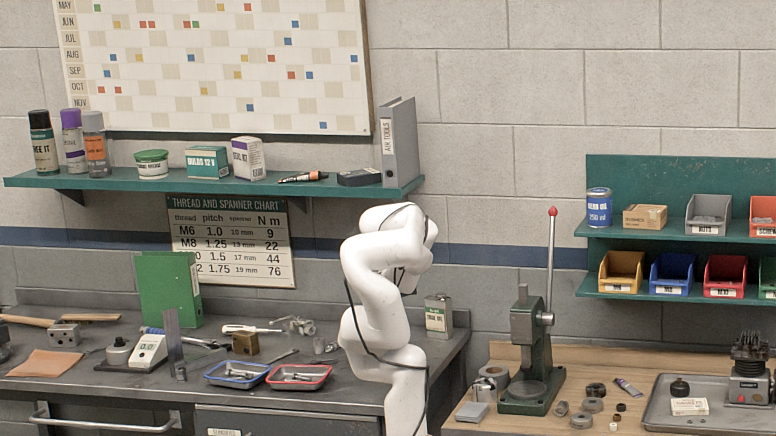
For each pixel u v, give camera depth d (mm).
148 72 3535
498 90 3366
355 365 2661
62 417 4049
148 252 3644
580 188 3405
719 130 3268
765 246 3329
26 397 3338
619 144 3340
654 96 3277
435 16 3337
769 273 3339
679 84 3252
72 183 3517
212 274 3741
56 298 3876
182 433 3964
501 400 3223
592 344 3548
